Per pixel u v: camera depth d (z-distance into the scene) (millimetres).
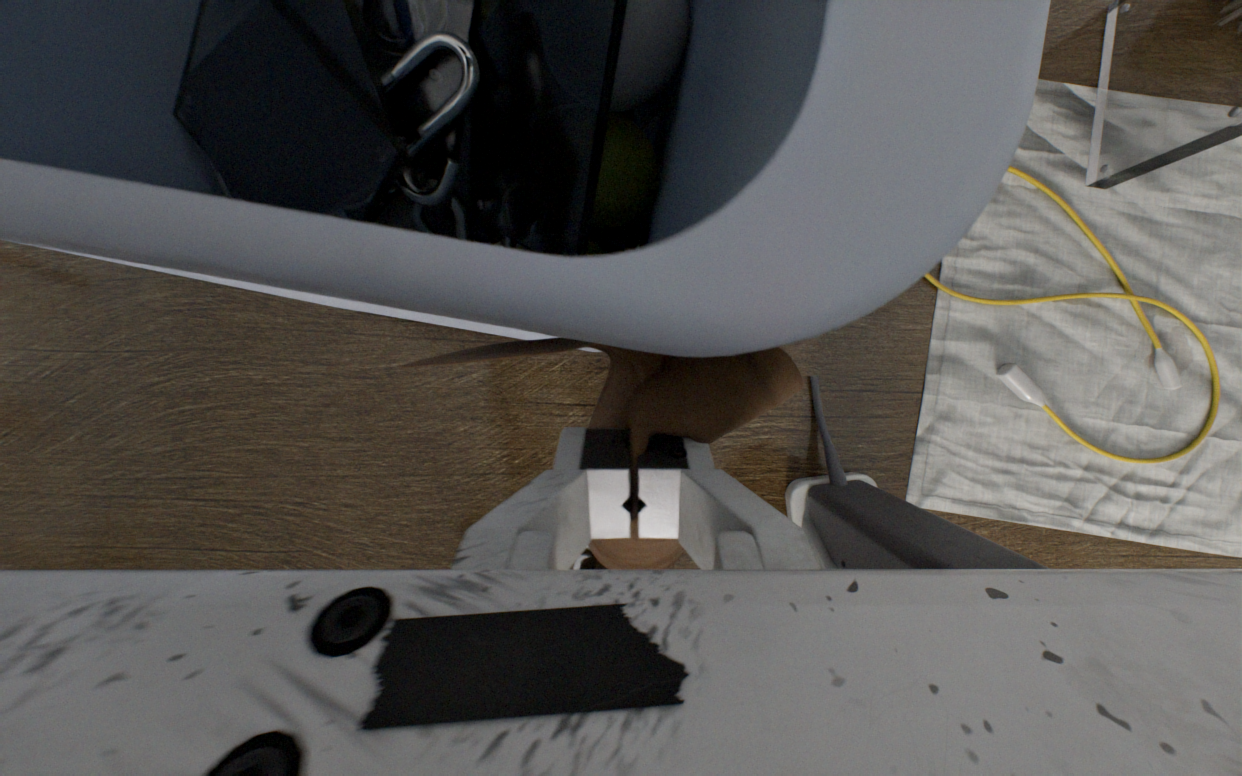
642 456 94
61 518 375
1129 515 390
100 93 222
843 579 57
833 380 388
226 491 378
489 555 70
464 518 381
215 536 377
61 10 203
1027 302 387
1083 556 390
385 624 52
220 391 379
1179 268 394
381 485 380
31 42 196
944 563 222
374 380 381
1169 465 391
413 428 381
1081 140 395
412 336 383
